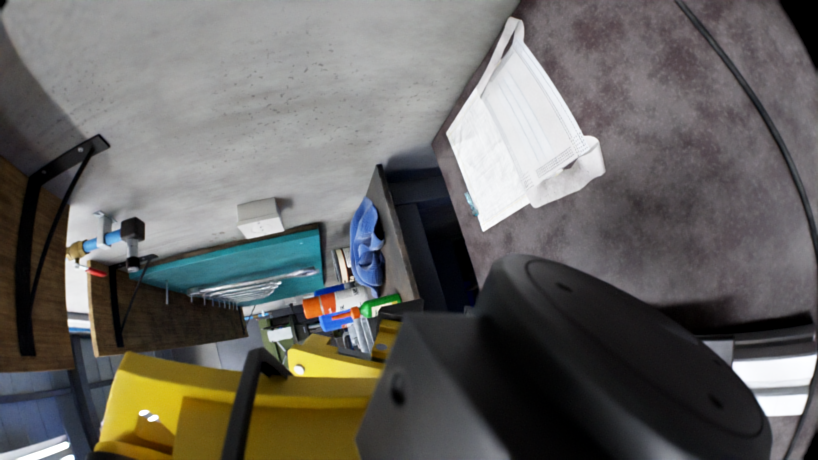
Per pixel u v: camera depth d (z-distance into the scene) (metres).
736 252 0.084
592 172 0.195
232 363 2.534
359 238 0.602
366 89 0.314
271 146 0.367
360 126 0.387
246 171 0.403
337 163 0.472
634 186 0.161
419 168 0.579
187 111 0.239
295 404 0.052
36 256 0.160
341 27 0.213
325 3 0.181
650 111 0.128
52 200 0.199
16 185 0.113
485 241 0.382
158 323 0.716
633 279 0.176
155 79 0.177
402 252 0.462
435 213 0.947
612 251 0.194
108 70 0.131
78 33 0.072
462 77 0.326
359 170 0.520
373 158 0.490
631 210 0.169
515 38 0.224
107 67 0.127
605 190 0.189
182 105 0.228
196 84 0.212
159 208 0.393
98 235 0.308
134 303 0.601
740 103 0.056
